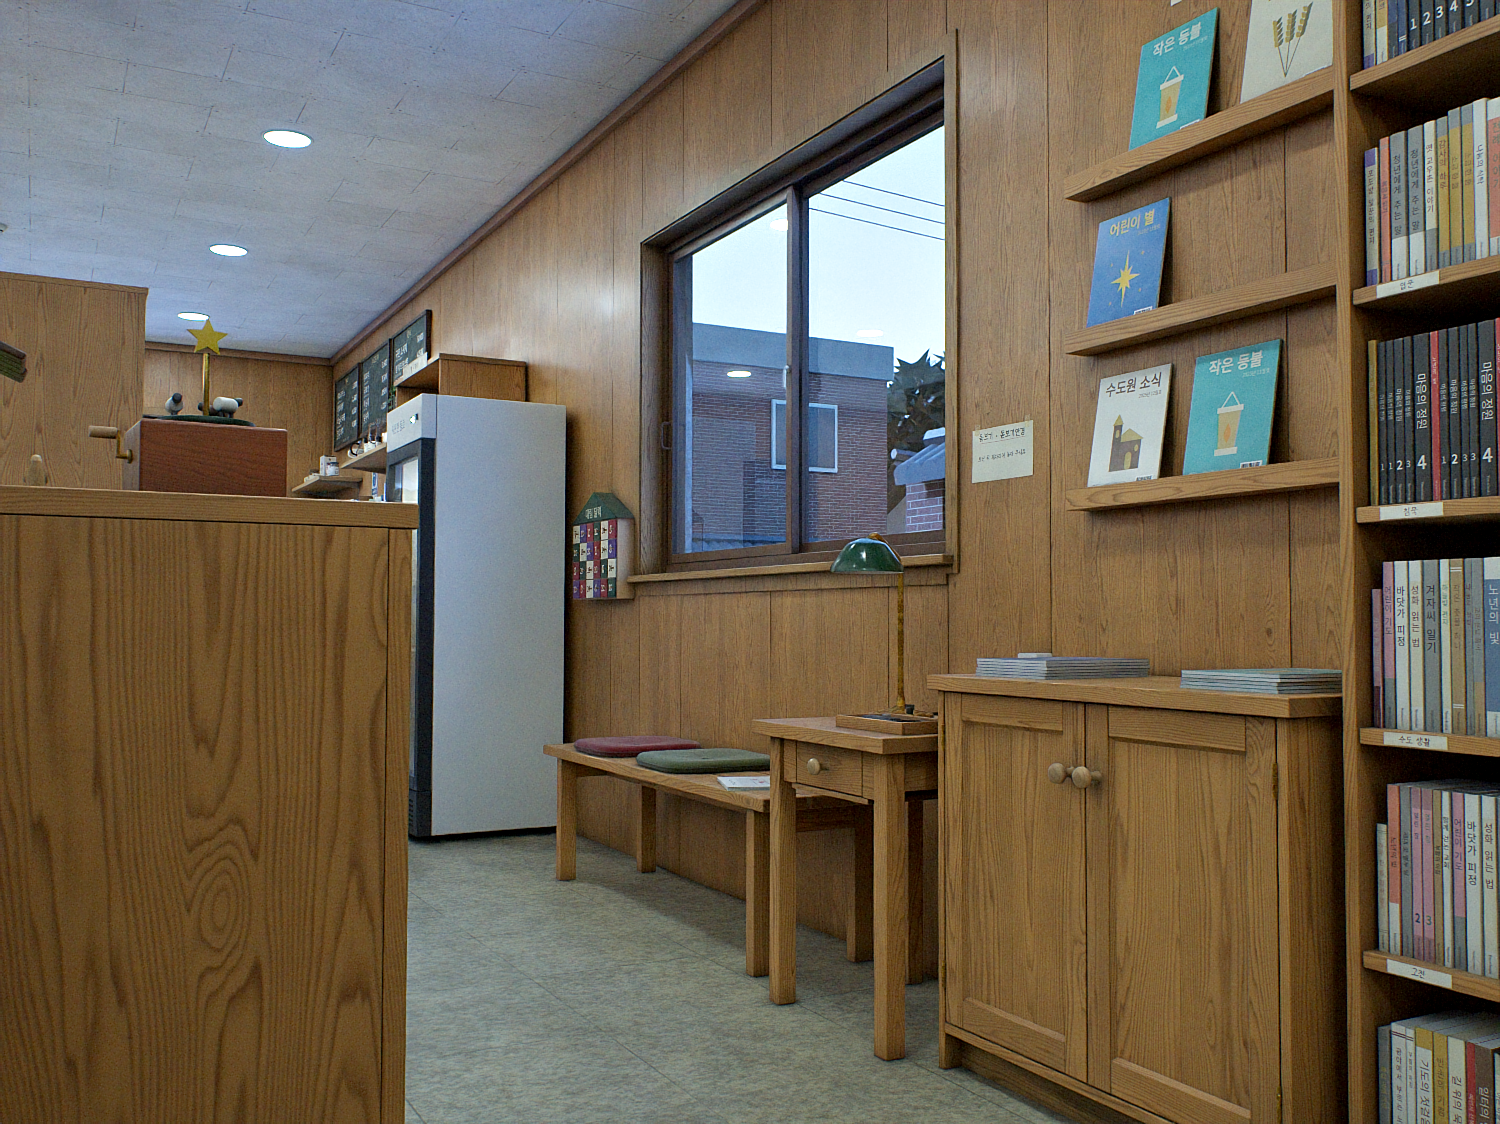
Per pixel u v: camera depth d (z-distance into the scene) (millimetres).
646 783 4052
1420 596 1737
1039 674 2346
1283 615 2271
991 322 2985
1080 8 2750
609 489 4956
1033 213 2867
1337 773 1860
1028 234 2880
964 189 3083
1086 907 2154
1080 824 2167
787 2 3841
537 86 4708
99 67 4556
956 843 2455
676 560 4631
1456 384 1700
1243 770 1889
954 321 3095
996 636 2946
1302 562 2239
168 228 6434
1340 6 1832
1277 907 1823
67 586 1069
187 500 1114
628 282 4838
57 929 1058
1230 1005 1901
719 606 4140
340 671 1170
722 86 4199
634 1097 2325
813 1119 2225
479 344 6463
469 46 4381
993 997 2366
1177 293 2498
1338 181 1829
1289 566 2263
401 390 6291
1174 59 2496
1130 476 2538
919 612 3204
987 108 3015
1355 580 1796
